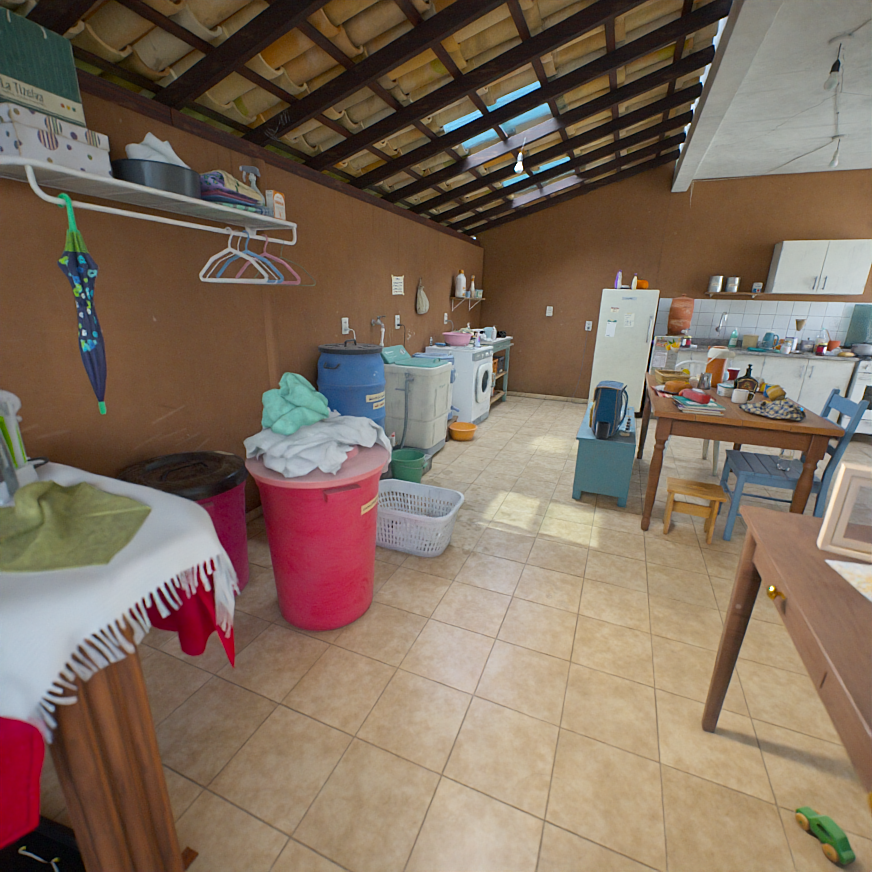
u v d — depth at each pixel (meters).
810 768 1.342
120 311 1.846
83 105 1.629
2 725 0.647
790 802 1.248
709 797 1.255
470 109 2.864
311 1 1.635
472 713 1.489
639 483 3.452
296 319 2.839
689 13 2.414
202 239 2.149
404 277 4.108
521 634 1.849
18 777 0.673
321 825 1.162
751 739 1.427
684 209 5.153
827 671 0.724
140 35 1.726
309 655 1.710
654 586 2.191
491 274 6.179
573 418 5.347
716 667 1.395
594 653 1.760
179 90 1.948
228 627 1.042
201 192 1.913
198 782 1.255
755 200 4.889
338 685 1.582
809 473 2.321
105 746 0.813
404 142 3.082
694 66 2.857
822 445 2.259
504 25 2.203
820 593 0.896
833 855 1.108
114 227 1.781
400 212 3.999
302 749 1.355
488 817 1.190
